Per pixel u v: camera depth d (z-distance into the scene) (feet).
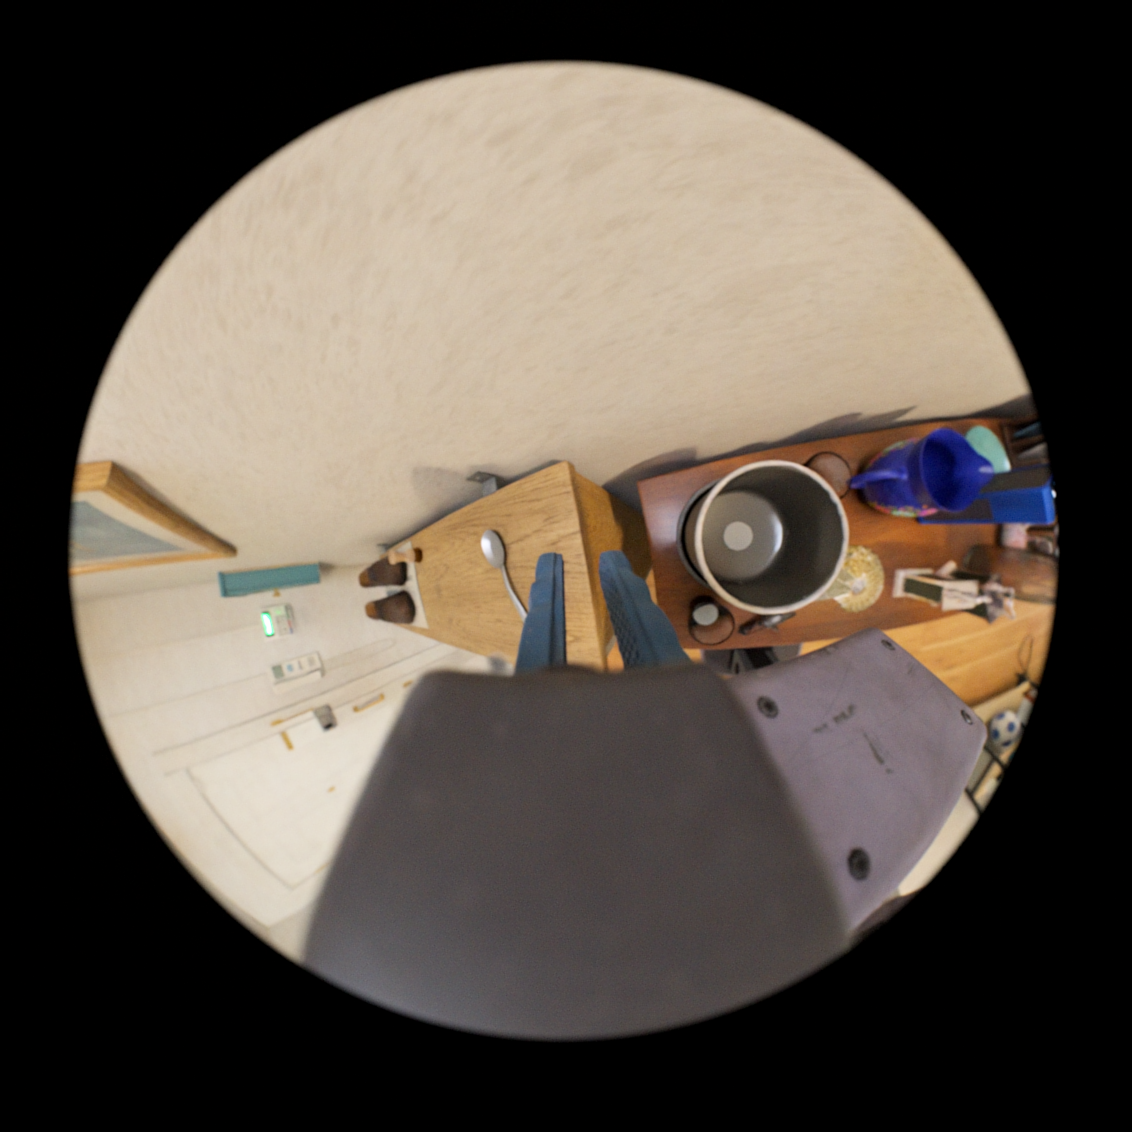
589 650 0.715
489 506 0.905
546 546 0.765
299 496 0.504
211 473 0.199
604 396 0.470
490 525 0.912
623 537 1.419
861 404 0.372
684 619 1.051
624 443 0.760
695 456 0.966
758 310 0.197
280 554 1.045
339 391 0.248
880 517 0.489
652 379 0.413
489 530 0.880
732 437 0.747
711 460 1.043
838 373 0.281
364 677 2.544
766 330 0.233
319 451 0.365
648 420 0.604
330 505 0.665
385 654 2.992
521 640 0.182
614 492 1.569
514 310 0.221
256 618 1.456
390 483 0.676
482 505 0.930
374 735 2.399
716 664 2.417
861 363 0.219
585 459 0.872
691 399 0.492
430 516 1.260
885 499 0.390
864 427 0.519
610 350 0.324
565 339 0.290
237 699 0.984
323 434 0.323
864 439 0.484
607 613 0.892
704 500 0.606
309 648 1.992
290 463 0.347
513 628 0.904
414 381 0.302
